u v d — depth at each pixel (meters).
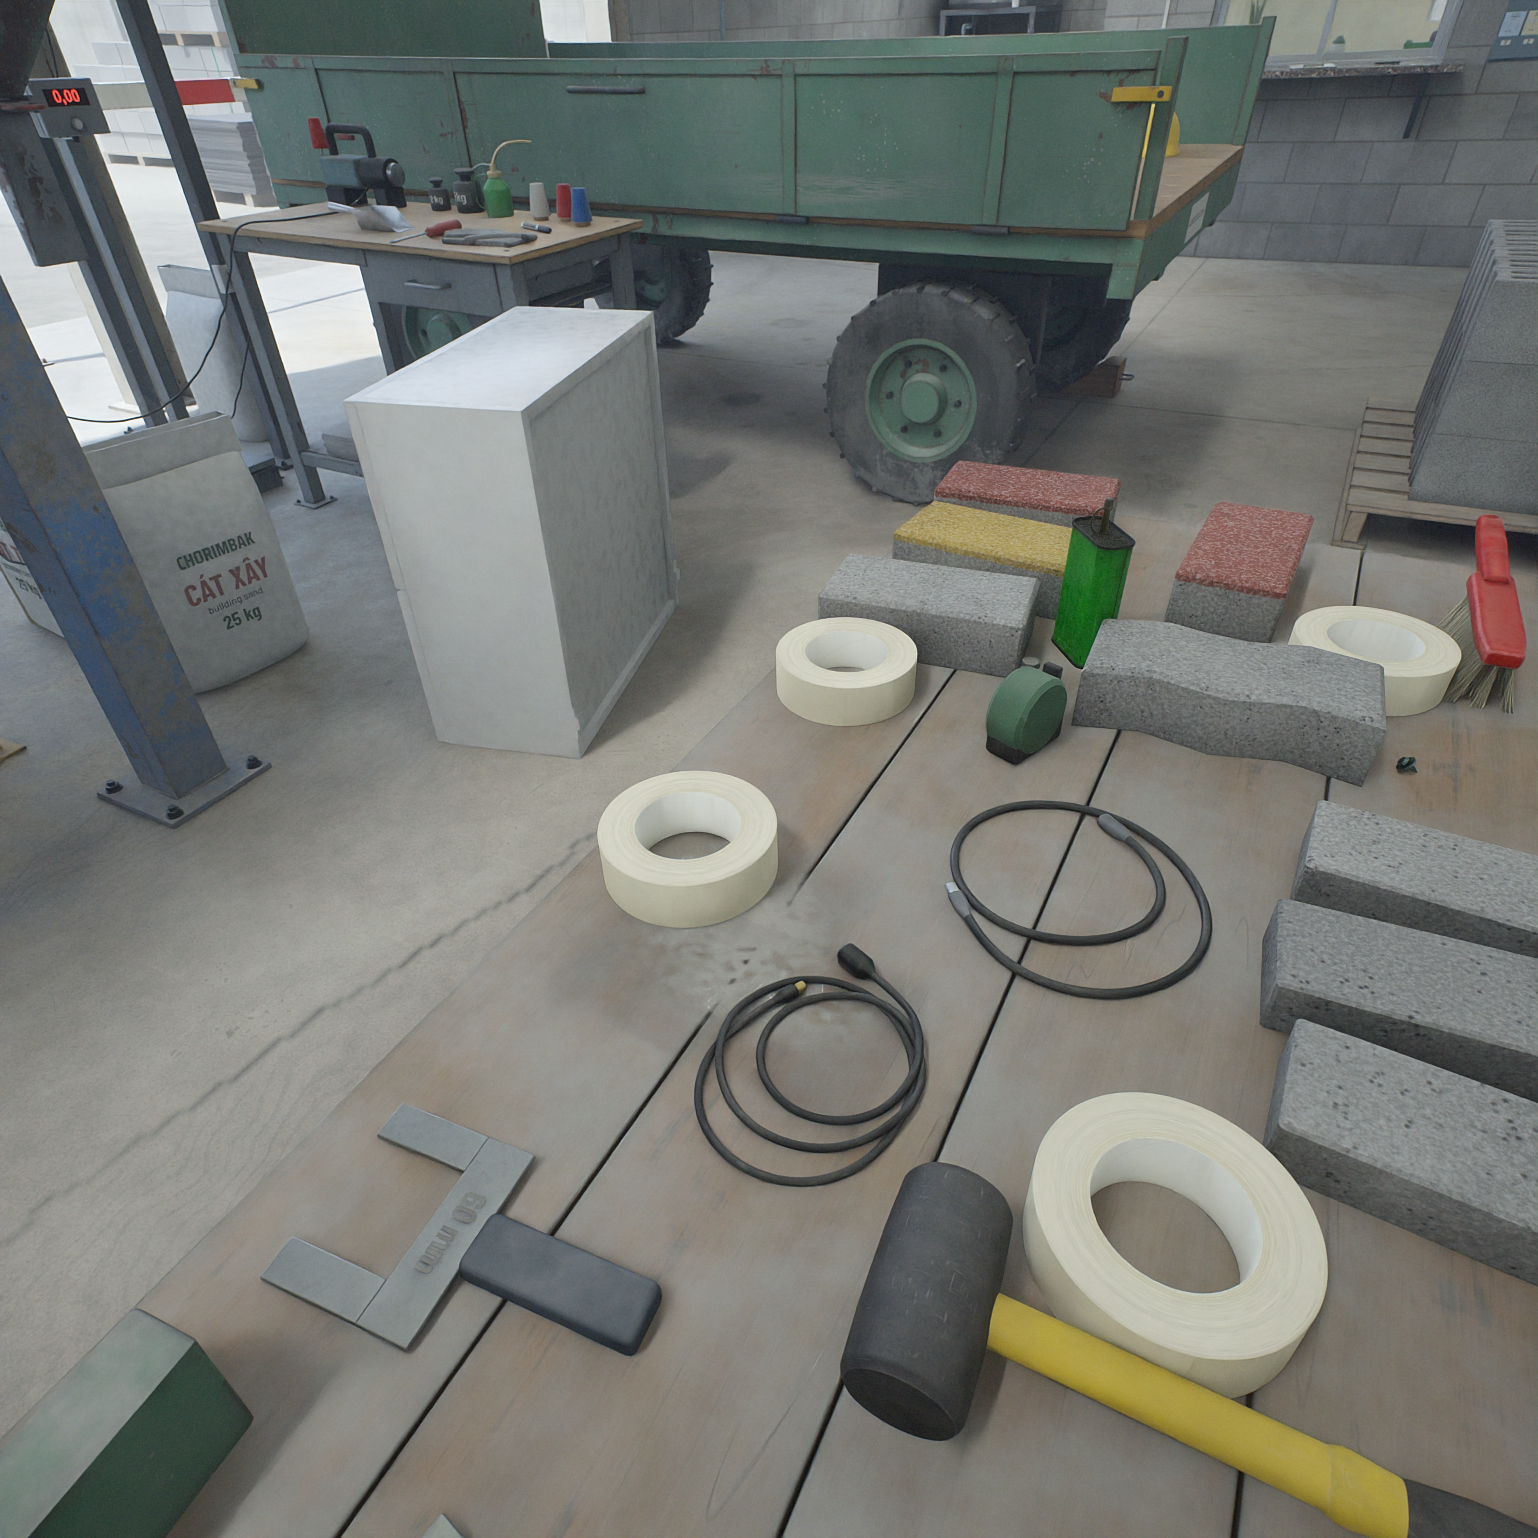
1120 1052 0.600
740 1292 0.492
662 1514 0.422
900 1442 0.441
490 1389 0.462
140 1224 1.379
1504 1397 0.454
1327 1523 0.418
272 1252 0.516
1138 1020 0.619
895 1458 0.436
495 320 2.300
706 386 4.489
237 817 2.080
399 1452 0.447
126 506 2.215
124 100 4.963
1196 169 3.253
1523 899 0.641
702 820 0.763
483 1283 0.488
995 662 0.937
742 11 7.159
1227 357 4.615
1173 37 2.341
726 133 2.884
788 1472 0.433
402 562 2.009
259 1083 1.553
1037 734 0.826
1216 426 3.874
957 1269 0.444
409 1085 0.593
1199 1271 0.497
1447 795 0.788
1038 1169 0.497
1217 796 0.793
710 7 6.834
